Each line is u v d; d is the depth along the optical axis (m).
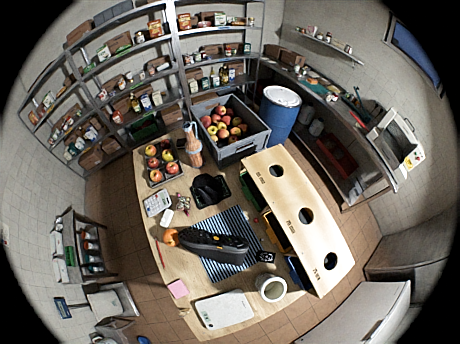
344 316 0.640
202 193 0.661
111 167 1.788
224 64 1.789
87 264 0.934
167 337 0.791
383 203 1.178
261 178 0.546
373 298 0.531
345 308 0.747
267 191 0.521
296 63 1.398
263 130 0.705
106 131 1.405
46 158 0.781
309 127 1.769
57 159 1.026
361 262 1.105
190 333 0.857
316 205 0.491
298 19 0.999
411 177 0.664
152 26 0.688
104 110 1.328
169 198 0.665
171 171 0.694
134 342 0.638
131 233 1.364
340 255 0.391
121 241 1.308
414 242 0.443
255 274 0.518
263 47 1.685
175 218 0.633
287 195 0.513
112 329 0.488
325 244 0.419
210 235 0.546
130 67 1.173
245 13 1.048
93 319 0.493
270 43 1.634
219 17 0.851
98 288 0.947
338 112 0.996
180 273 0.517
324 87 1.236
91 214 1.428
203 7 0.849
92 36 0.462
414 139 0.409
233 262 0.484
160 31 0.779
